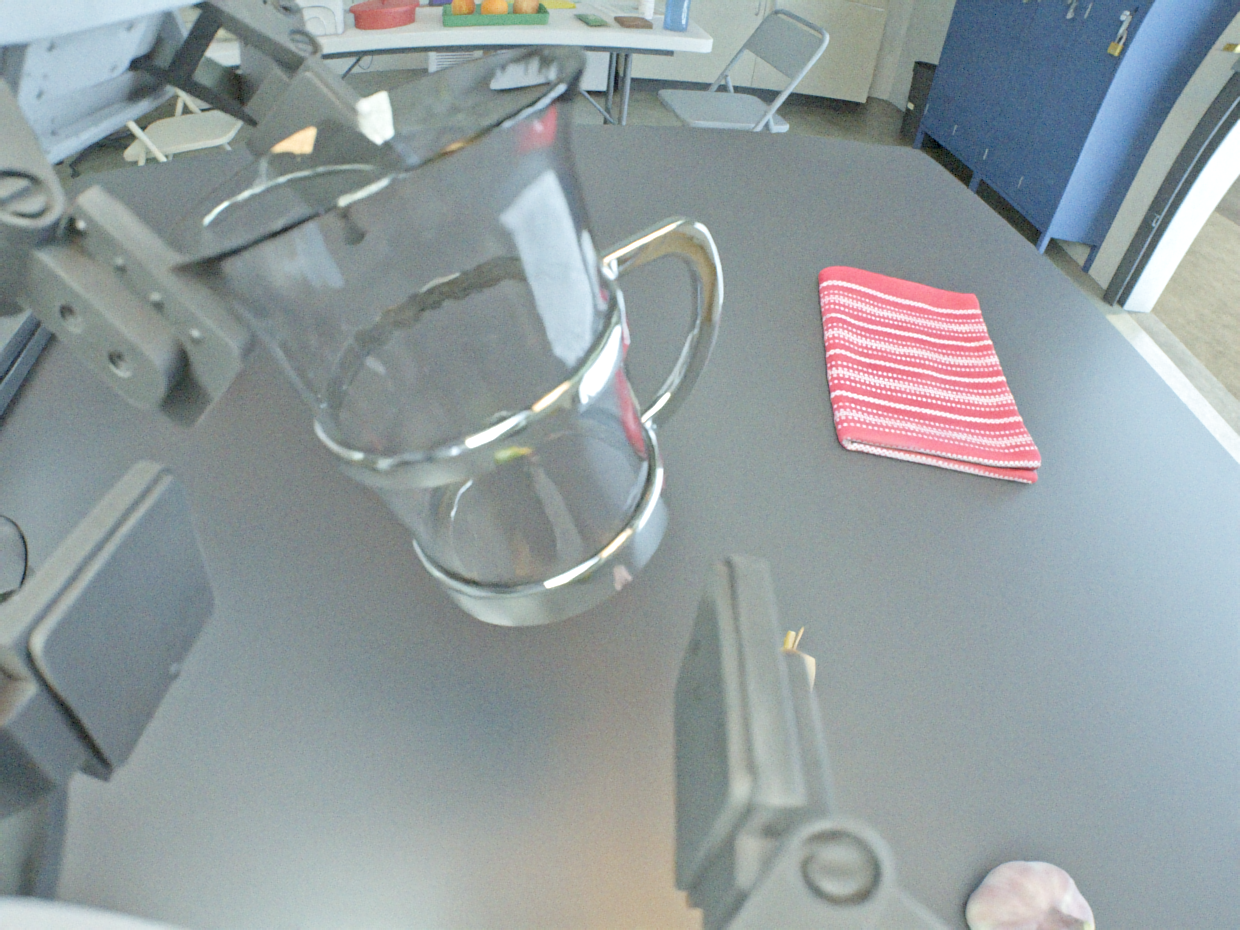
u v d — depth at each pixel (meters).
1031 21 2.312
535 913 0.255
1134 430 0.529
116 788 0.259
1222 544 0.438
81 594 0.069
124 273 0.090
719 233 0.676
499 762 0.303
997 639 0.370
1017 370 0.568
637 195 0.721
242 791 0.272
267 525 0.382
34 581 0.066
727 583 0.090
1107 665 0.358
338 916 0.241
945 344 0.561
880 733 0.326
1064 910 0.221
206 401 0.109
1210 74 1.923
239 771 0.279
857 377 0.510
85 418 0.425
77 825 0.243
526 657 0.343
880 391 0.504
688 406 0.487
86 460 0.398
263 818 0.265
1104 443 0.510
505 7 1.642
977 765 0.313
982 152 2.826
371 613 0.351
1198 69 1.959
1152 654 0.364
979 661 0.359
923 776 0.309
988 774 0.309
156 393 0.099
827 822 0.062
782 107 3.641
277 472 0.410
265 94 0.140
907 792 0.303
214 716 0.296
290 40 0.137
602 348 0.129
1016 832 0.286
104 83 0.120
